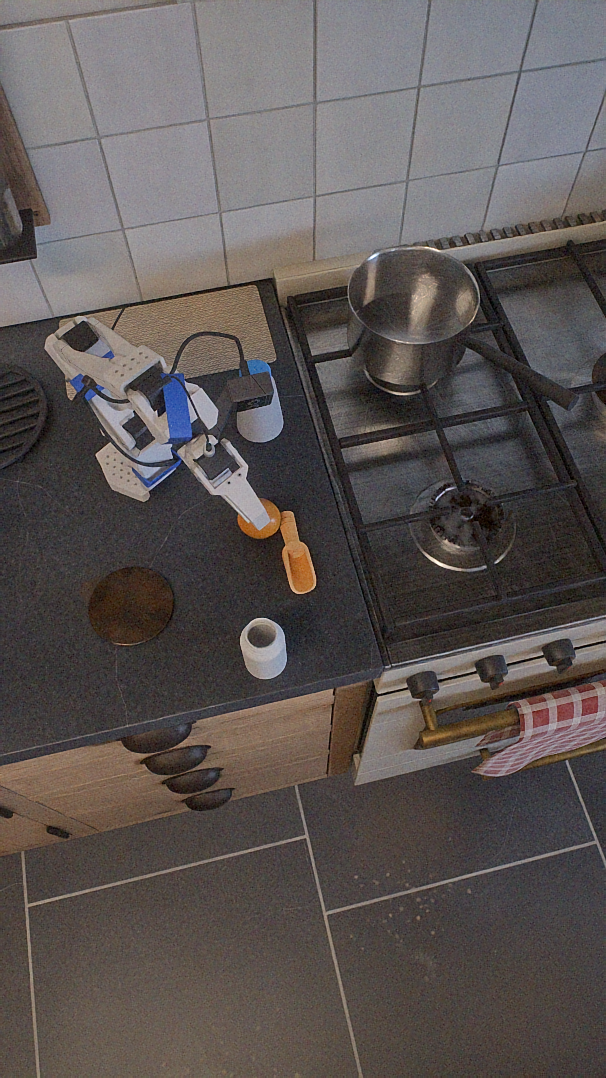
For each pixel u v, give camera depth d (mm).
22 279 1025
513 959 1530
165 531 943
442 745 1372
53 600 903
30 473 983
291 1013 1492
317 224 1059
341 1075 1446
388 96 916
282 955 1538
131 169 922
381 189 1032
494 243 1131
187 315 1096
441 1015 1488
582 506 953
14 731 835
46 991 1512
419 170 1020
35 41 773
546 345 1118
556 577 953
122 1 768
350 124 937
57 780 1089
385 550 971
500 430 1052
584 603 924
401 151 988
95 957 1539
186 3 775
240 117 896
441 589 947
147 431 850
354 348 1023
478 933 1552
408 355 968
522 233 1137
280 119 910
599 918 1562
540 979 1514
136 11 771
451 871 1605
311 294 1114
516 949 1538
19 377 1030
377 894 1586
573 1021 1482
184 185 958
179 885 1597
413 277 1066
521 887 1590
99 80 822
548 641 955
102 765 1073
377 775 1536
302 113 910
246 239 1054
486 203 1097
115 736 858
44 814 1272
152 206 974
